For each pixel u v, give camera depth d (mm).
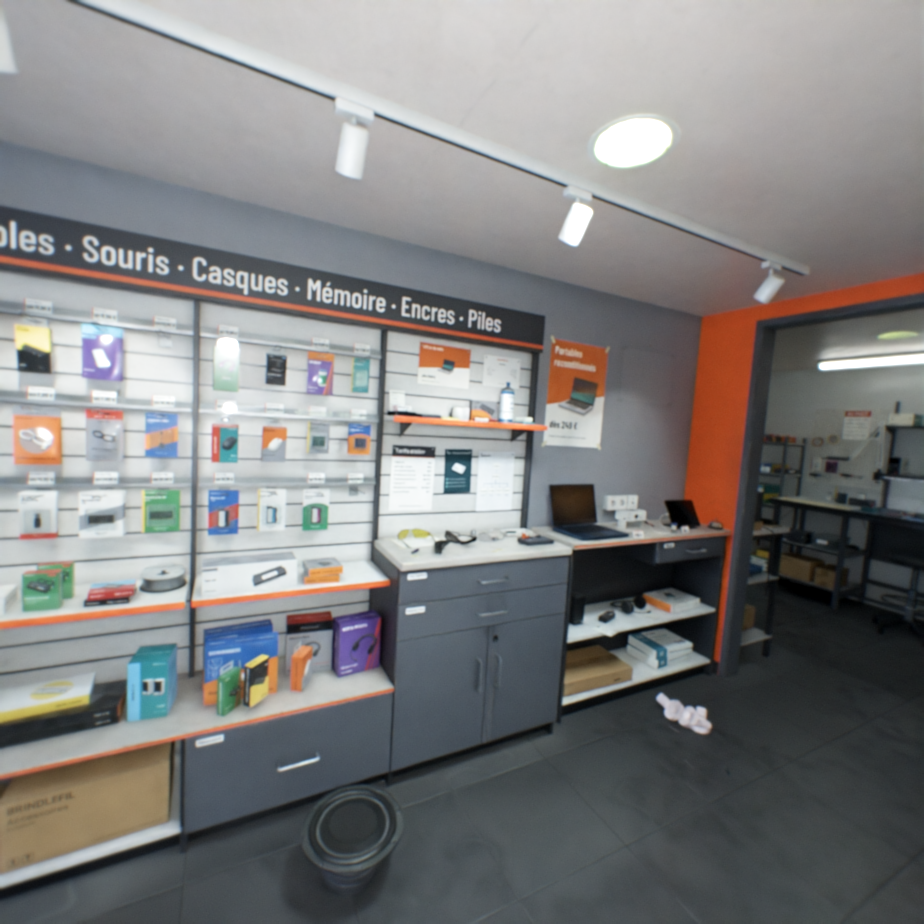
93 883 1348
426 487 2108
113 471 1568
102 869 1390
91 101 1183
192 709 1517
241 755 1488
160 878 1374
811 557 4352
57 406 1483
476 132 1215
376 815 1461
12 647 1490
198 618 1731
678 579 2939
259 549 1806
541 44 926
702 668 2766
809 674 2836
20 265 1362
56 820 1314
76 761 1286
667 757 2024
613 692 2427
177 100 1160
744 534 2676
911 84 971
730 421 2725
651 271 2160
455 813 1666
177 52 1003
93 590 1400
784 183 1367
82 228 1418
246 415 1738
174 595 1506
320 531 1908
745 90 1015
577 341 2465
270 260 1664
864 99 1020
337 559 1952
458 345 2113
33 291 1430
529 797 1759
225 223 1672
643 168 1333
